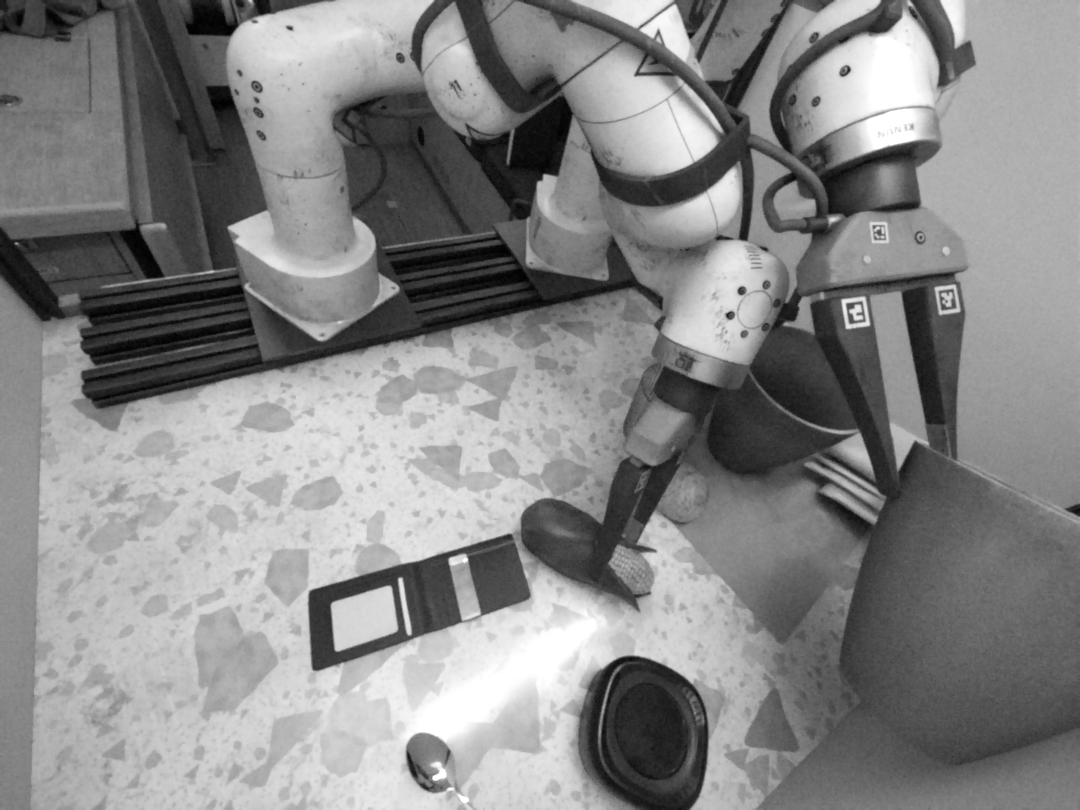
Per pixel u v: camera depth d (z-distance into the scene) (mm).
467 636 423
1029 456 585
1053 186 507
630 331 717
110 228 806
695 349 355
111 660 364
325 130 418
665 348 373
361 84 432
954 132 563
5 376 427
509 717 394
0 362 426
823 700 454
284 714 365
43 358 498
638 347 699
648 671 393
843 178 298
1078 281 510
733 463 570
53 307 516
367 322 572
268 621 399
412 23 420
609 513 393
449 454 528
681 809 342
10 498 383
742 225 360
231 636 388
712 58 535
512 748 382
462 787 361
